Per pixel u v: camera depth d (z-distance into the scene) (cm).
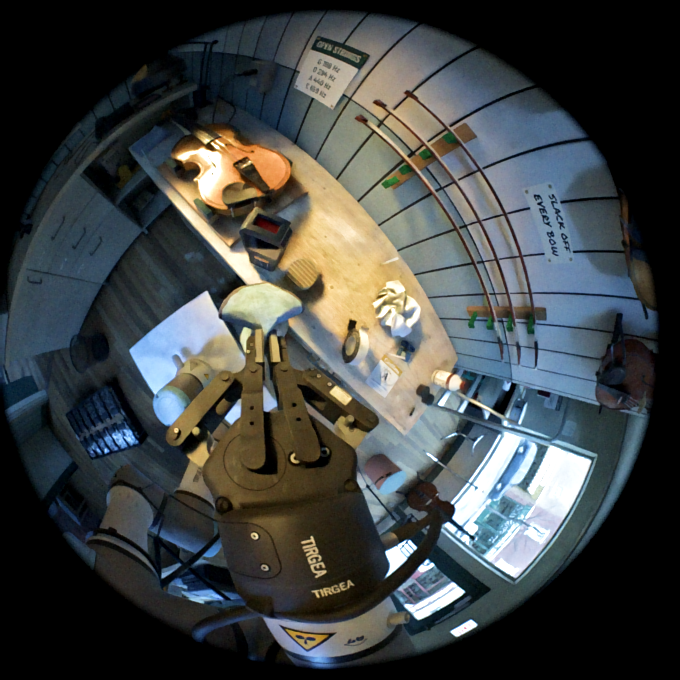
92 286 57.4
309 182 41.3
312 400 13.4
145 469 91.8
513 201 17.3
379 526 193.8
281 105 25.1
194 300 44.8
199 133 19.4
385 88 12.5
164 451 100.8
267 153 29.2
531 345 34.2
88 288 54.1
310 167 40.6
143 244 83.7
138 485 10.5
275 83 16.9
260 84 15.5
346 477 8.1
